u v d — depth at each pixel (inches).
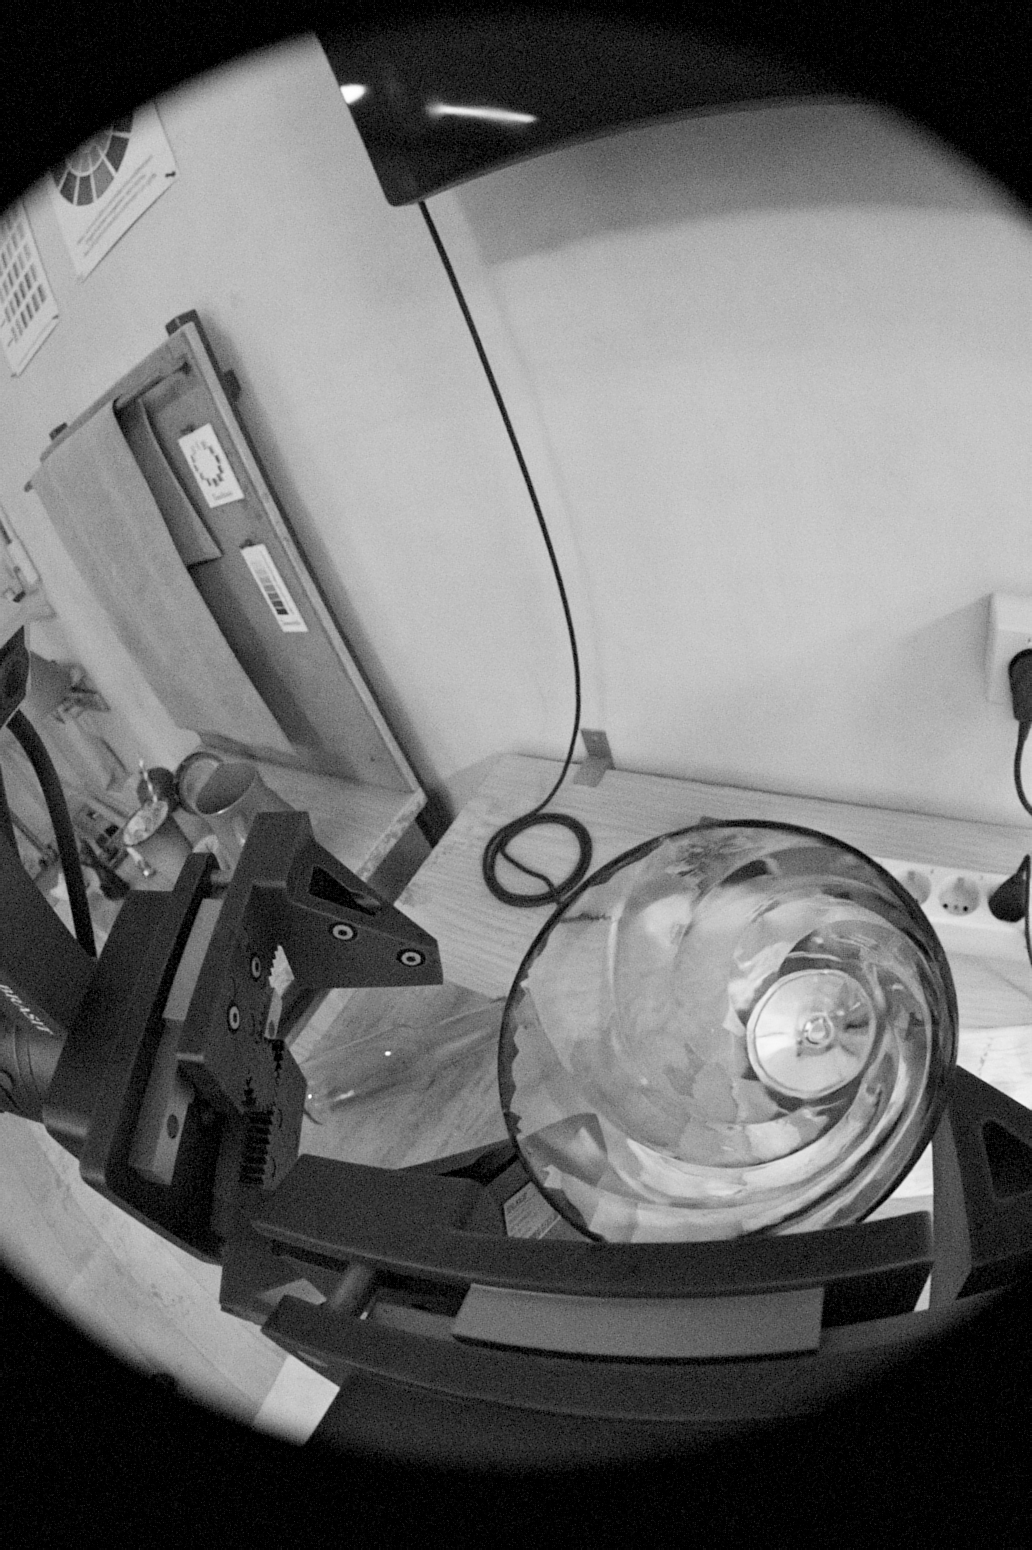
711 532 19.80
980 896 16.79
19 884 4.59
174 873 34.66
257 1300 3.57
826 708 21.98
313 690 33.45
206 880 6.70
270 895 6.58
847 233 11.15
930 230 9.81
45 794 6.47
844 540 17.54
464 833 28.87
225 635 34.44
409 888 27.35
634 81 7.90
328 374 22.15
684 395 17.00
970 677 17.90
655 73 7.57
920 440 14.14
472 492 23.29
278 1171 5.66
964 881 17.63
